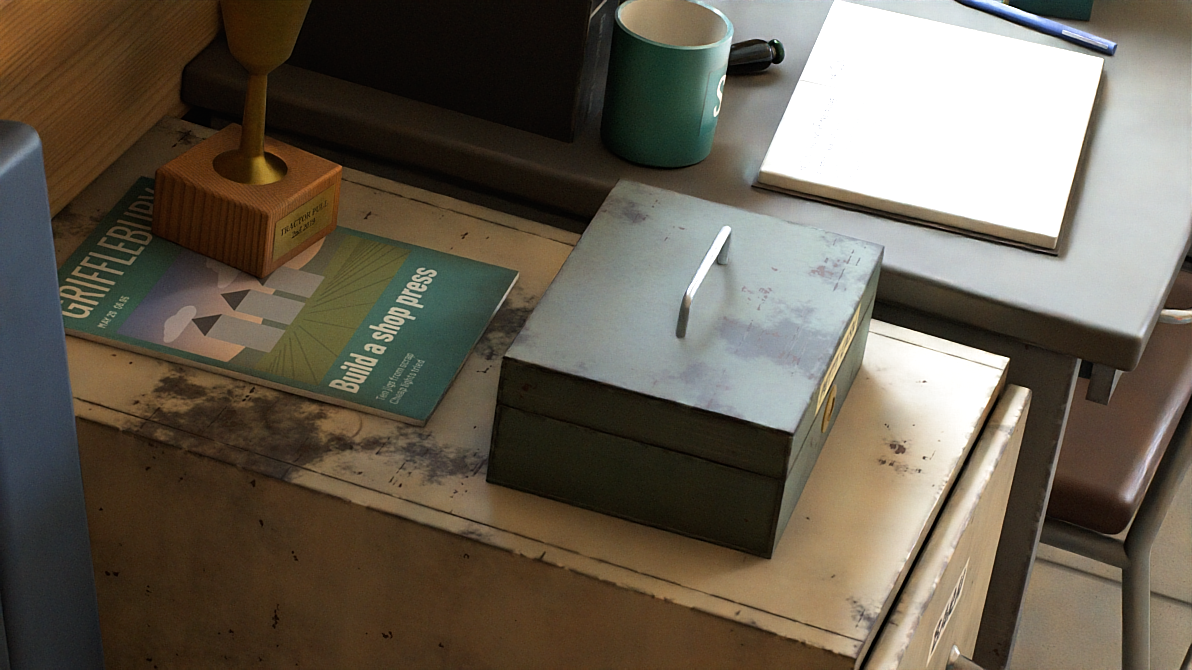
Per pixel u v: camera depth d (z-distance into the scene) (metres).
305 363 2.179
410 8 2.417
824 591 2.046
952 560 2.135
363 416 2.144
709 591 2.031
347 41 2.446
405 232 2.347
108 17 2.304
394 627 2.095
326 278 2.271
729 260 2.187
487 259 2.330
